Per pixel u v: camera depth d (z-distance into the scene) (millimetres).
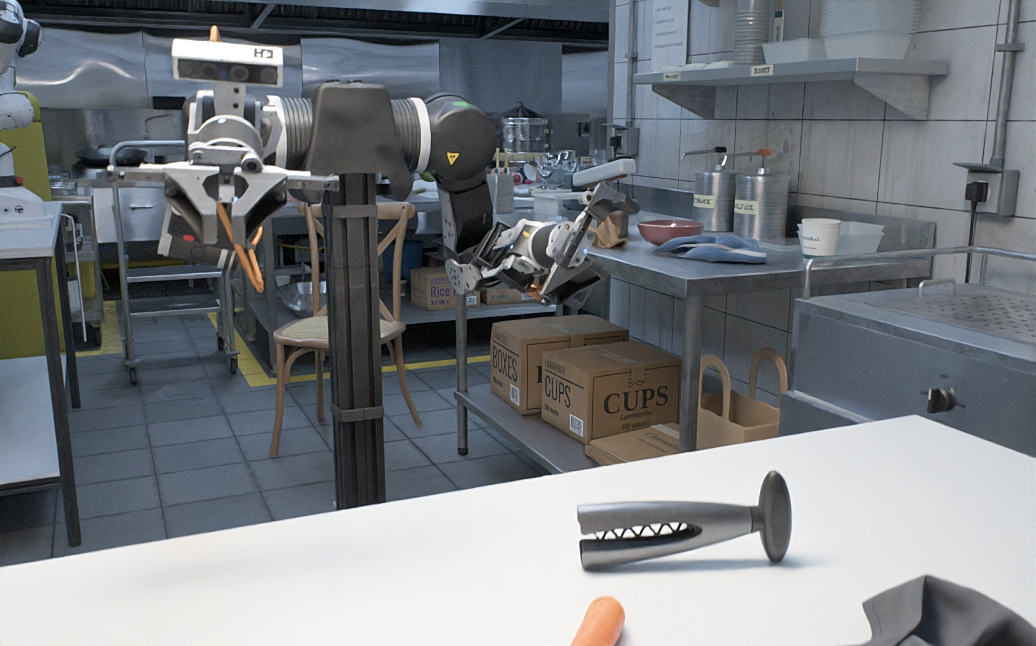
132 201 6230
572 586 815
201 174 740
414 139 1251
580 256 1172
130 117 6859
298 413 3875
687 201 3046
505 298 5042
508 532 920
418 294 4913
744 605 785
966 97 2081
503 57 8094
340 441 1336
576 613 770
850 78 2326
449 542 898
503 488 1030
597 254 2246
